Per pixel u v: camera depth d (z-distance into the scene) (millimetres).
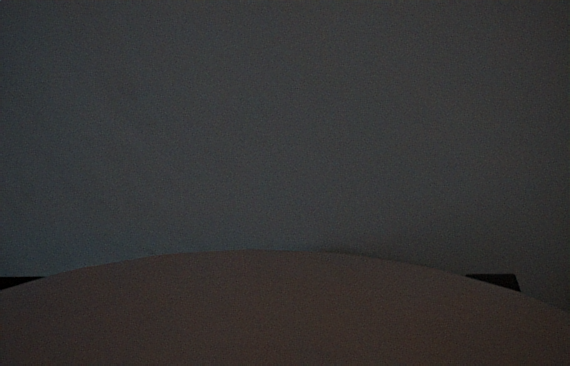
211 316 96
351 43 462
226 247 627
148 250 686
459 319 99
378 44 453
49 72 623
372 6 441
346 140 503
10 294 107
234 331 94
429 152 475
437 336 96
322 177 532
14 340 97
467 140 456
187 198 619
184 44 531
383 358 92
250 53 506
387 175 502
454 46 428
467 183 473
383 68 460
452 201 486
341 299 99
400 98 465
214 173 586
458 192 480
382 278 104
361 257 109
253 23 491
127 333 95
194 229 636
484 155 456
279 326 95
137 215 666
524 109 427
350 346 93
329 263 106
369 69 465
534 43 404
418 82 452
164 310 98
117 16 550
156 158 612
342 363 91
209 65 530
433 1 420
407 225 516
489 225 481
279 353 92
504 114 435
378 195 515
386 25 443
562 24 391
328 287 101
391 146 487
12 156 717
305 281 102
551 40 399
